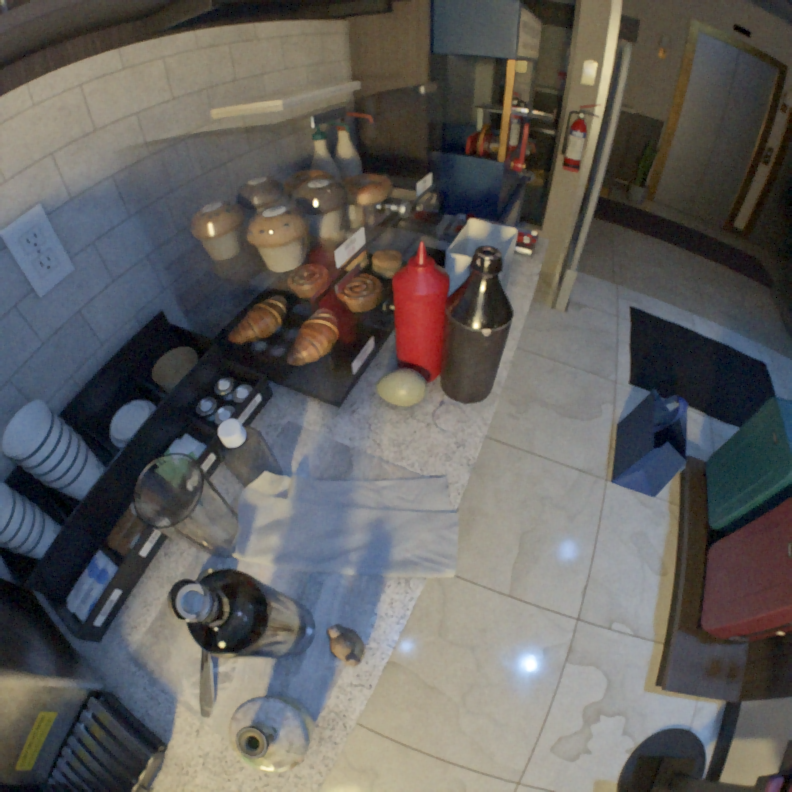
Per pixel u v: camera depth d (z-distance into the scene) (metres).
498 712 0.931
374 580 0.425
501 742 0.865
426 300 0.478
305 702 0.333
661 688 0.829
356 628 0.389
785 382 1.735
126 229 0.461
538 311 2.124
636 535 1.270
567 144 1.636
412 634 1.115
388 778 0.808
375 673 0.356
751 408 1.616
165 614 0.387
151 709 0.308
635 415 1.438
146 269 0.526
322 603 0.408
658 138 2.976
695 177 3.044
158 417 0.500
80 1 0.135
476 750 0.855
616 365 1.843
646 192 3.252
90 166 0.360
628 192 3.403
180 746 0.284
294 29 0.539
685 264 2.590
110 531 0.449
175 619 0.385
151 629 0.373
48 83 0.238
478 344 0.480
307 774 0.279
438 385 0.614
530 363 1.859
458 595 1.193
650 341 1.957
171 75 0.393
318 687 0.345
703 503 1.201
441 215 0.981
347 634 0.334
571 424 1.618
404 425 0.567
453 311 0.473
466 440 0.547
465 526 1.353
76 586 0.386
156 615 0.385
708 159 2.805
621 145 2.960
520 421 1.640
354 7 0.558
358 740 0.892
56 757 0.205
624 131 2.833
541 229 2.204
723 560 0.910
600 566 1.212
